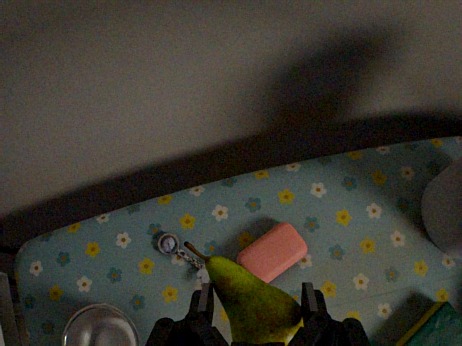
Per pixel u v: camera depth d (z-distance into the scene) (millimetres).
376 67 425
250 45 363
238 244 512
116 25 297
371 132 636
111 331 538
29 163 509
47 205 671
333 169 491
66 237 544
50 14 261
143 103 441
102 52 331
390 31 347
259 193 506
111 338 538
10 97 357
